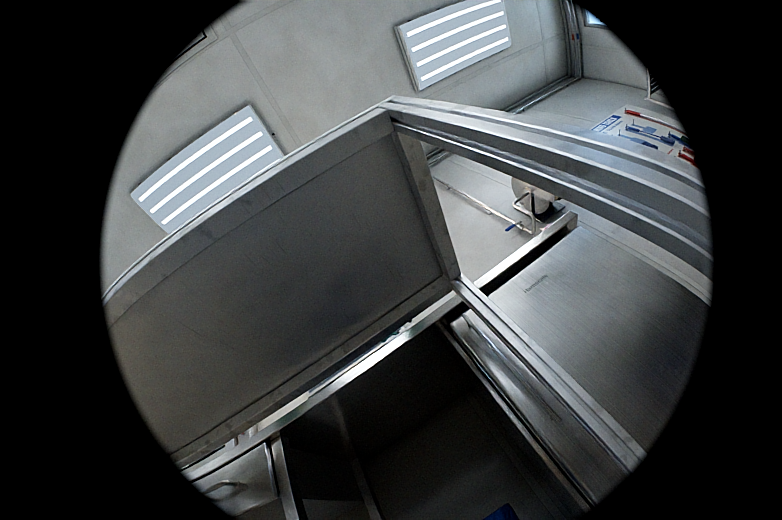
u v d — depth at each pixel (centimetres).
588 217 161.5
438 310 80.7
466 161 256.0
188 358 49.6
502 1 220.6
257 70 181.0
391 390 88.6
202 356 51.0
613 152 16.3
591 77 290.1
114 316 34.8
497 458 100.0
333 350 68.2
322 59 197.2
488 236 181.6
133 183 175.2
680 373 47.7
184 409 55.5
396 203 53.9
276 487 63.5
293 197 44.0
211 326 48.7
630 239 140.5
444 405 118.3
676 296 58.4
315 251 51.2
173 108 166.0
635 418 47.0
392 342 79.1
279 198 39.5
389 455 114.7
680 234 12.9
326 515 87.6
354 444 99.2
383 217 54.2
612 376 54.2
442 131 29.9
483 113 26.2
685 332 52.3
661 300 59.6
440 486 100.0
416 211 57.2
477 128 24.3
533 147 19.6
